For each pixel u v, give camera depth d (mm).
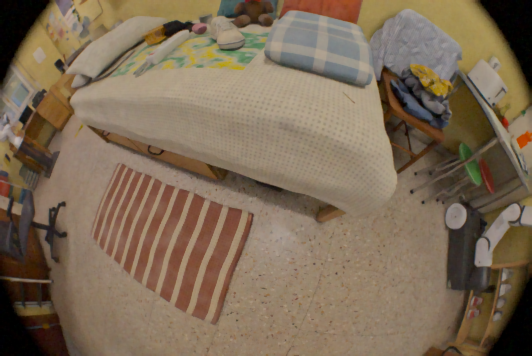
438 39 277
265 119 315
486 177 387
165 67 394
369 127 281
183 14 685
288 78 333
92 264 671
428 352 336
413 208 797
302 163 371
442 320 440
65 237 718
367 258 715
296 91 312
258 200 848
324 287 677
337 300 645
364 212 404
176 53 433
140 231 778
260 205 838
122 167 938
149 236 770
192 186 882
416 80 426
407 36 380
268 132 337
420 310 534
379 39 497
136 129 485
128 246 741
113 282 647
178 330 579
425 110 450
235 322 618
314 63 311
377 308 599
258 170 448
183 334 572
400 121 978
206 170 771
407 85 494
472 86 267
